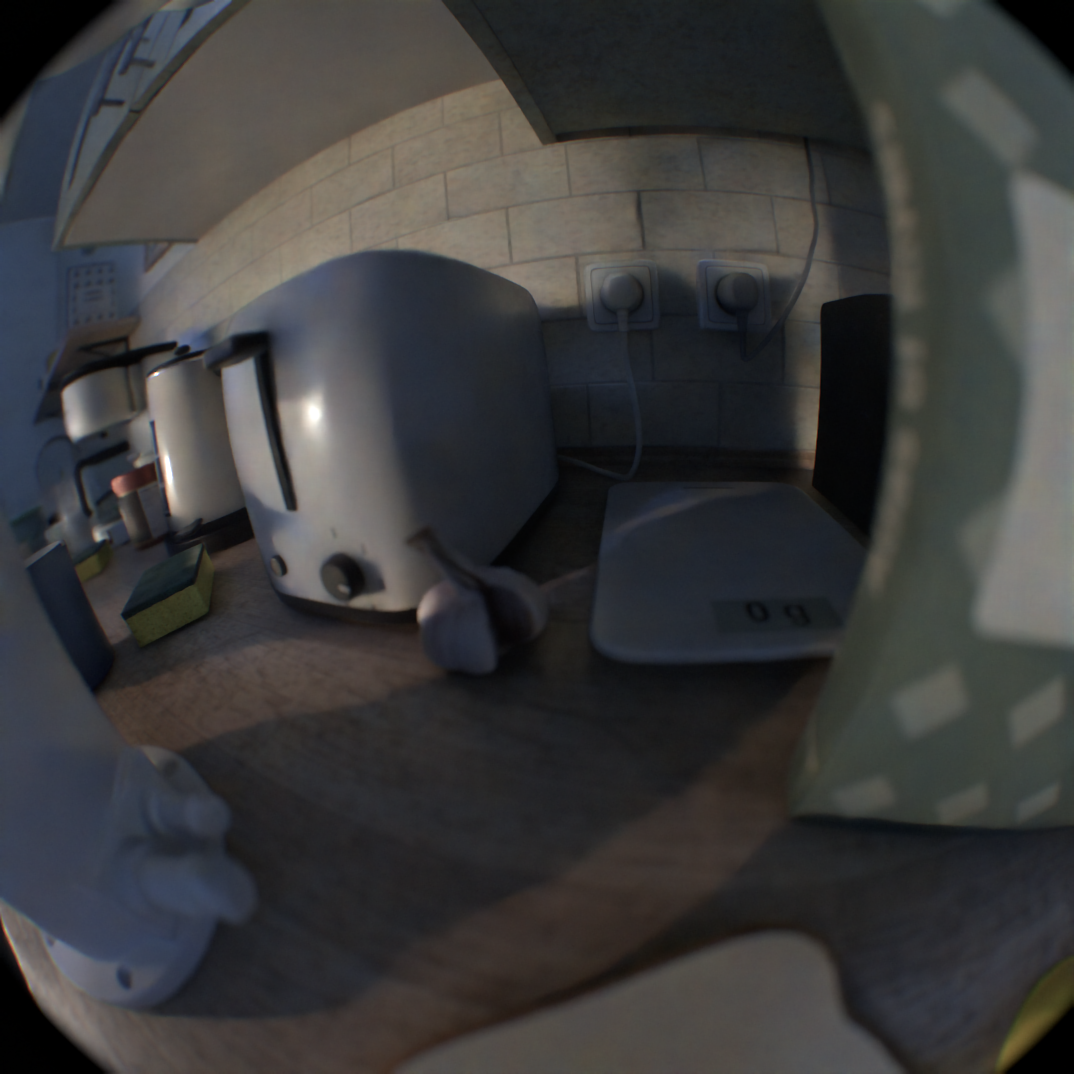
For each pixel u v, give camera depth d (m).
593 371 0.425
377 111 0.282
